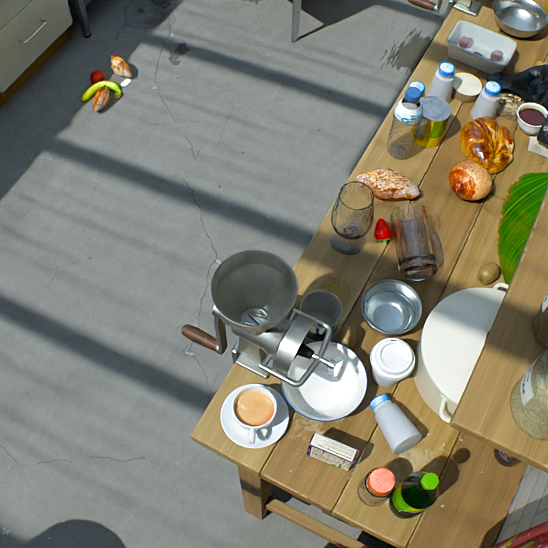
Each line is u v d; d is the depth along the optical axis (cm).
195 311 237.4
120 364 227.8
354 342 133.6
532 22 182.9
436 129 154.8
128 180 263.8
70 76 291.2
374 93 286.2
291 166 267.1
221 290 113.1
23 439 214.7
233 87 287.2
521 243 147.7
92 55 297.4
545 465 83.6
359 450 126.7
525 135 163.6
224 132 275.2
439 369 121.7
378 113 280.7
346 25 306.8
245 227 253.7
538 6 180.5
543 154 160.7
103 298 239.5
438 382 121.0
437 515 120.6
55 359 228.3
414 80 171.7
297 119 278.7
